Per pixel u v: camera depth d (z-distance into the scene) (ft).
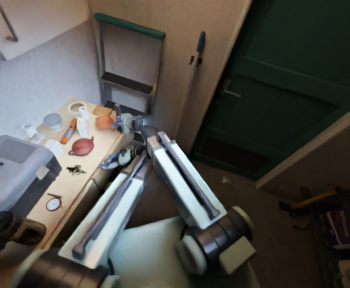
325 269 4.711
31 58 2.603
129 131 2.459
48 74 2.969
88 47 3.667
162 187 5.795
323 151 4.182
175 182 1.540
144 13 3.103
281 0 2.675
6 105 2.486
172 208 5.437
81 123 2.932
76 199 2.536
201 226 1.320
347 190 4.392
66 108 3.461
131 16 3.206
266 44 3.163
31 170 2.095
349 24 2.647
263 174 5.978
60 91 3.341
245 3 2.581
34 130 2.885
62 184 2.581
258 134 4.795
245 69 3.547
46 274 1.001
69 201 2.457
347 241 4.553
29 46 1.795
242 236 1.301
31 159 2.134
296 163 4.736
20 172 2.022
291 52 3.140
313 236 5.591
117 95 4.872
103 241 1.244
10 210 1.963
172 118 4.898
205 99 4.084
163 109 4.740
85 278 1.030
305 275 4.899
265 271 4.808
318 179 4.967
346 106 3.494
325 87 3.349
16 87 2.535
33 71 2.699
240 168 6.179
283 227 5.616
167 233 1.752
